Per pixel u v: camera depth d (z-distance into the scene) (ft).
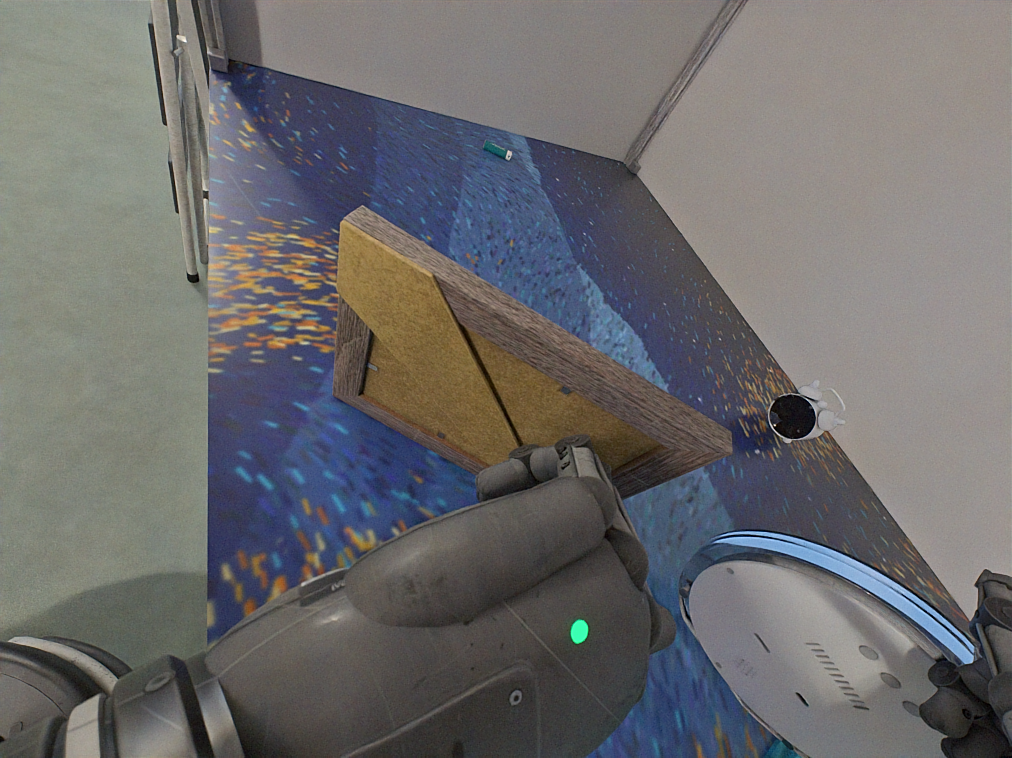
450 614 0.256
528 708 0.258
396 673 0.230
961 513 1.578
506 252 1.679
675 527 1.246
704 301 2.171
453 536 0.279
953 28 1.483
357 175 1.558
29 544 2.297
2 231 3.156
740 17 2.128
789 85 1.959
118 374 2.942
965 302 1.518
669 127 2.562
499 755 0.252
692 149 2.437
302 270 1.205
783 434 1.717
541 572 0.286
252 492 0.842
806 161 1.926
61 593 2.244
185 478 2.763
